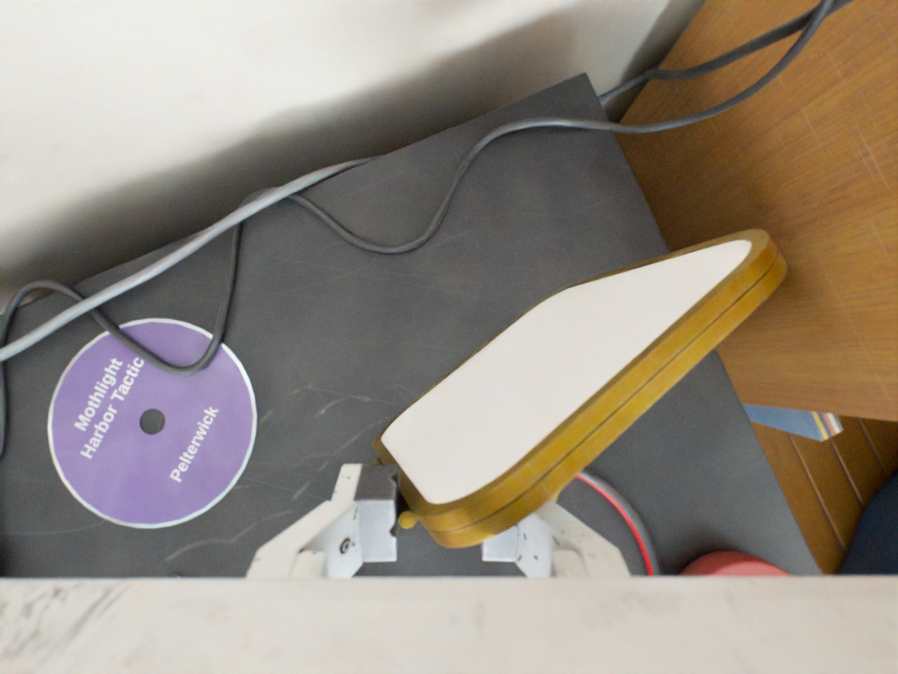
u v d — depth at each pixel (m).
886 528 0.701
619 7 0.360
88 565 0.291
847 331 0.337
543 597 0.082
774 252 0.123
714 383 0.301
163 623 0.077
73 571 0.291
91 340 0.301
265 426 0.298
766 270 0.119
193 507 0.292
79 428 0.295
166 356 0.299
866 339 0.325
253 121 0.312
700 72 0.324
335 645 0.074
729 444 0.299
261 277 0.304
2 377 0.296
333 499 0.118
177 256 0.291
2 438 0.293
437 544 0.293
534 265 0.306
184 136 0.298
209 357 0.295
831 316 0.344
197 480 0.294
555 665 0.071
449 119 0.415
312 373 0.300
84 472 0.293
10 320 0.299
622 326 0.140
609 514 0.295
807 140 0.306
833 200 0.306
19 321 0.301
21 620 0.077
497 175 0.310
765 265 0.119
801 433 0.464
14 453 0.296
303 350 0.301
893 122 0.254
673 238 0.494
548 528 0.110
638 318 0.137
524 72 0.393
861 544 0.743
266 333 0.302
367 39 0.284
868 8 0.244
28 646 0.073
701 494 0.296
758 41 0.262
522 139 0.312
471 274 0.305
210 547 0.292
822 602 0.081
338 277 0.305
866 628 0.077
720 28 0.334
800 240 0.343
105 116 0.258
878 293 0.302
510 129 0.307
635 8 0.370
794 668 0.071
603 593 0.083
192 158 0.322
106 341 0.299
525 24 0.332
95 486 0.293
